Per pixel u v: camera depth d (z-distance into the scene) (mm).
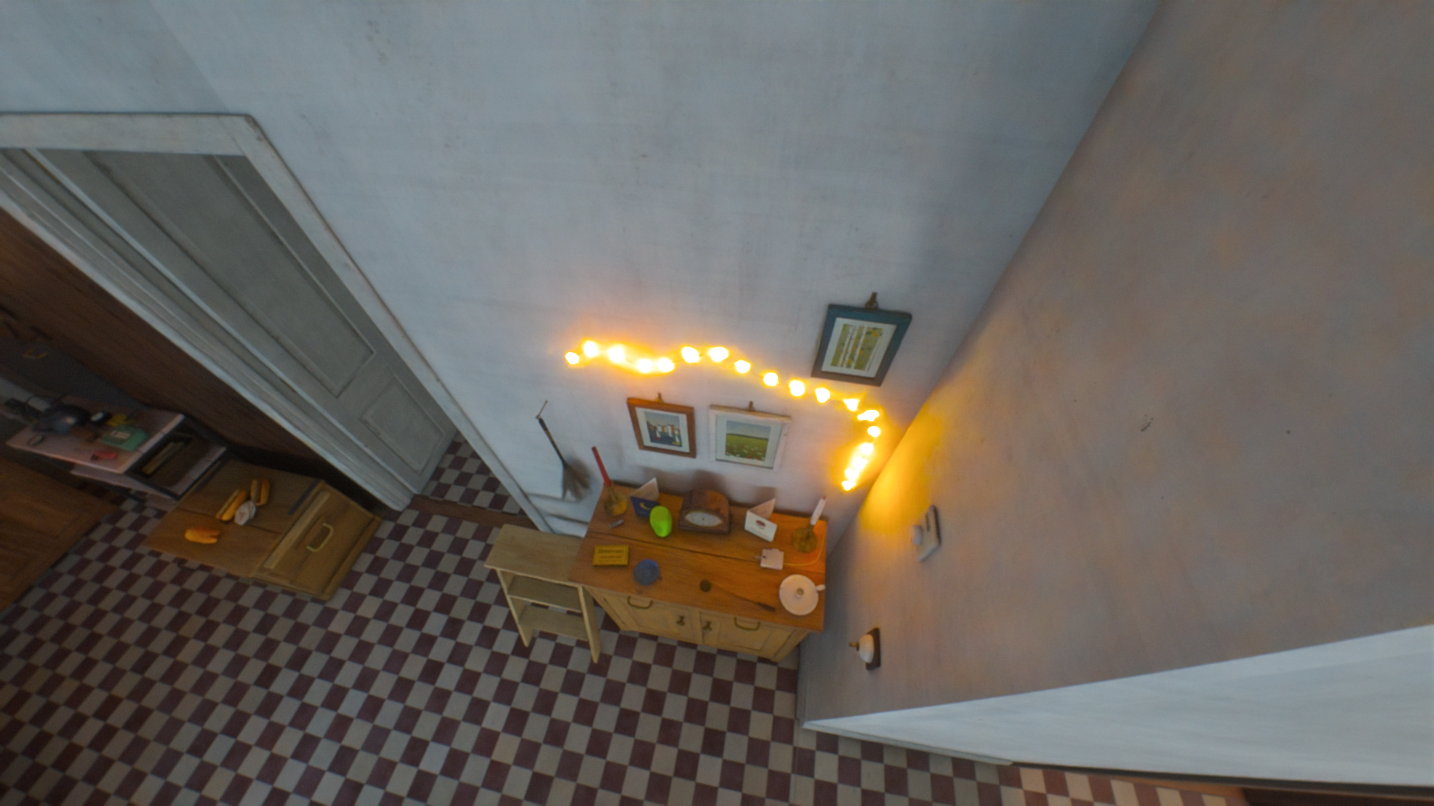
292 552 1934
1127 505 402
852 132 589
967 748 1453
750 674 1970
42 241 1136
